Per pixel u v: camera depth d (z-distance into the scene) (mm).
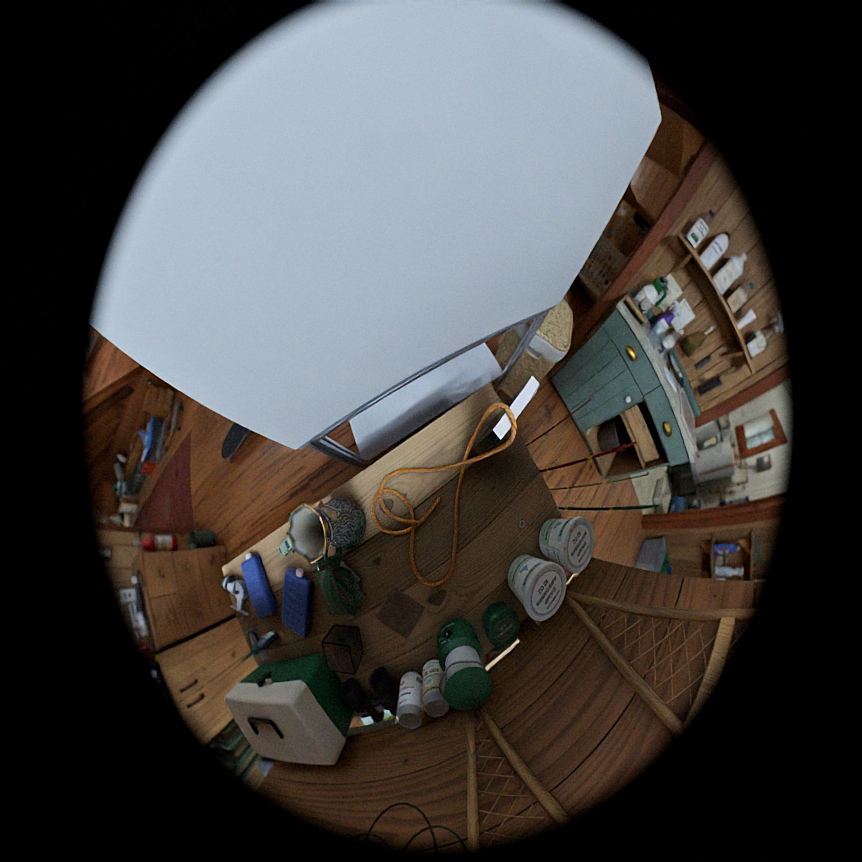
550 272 400
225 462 996
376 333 281
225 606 485
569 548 301
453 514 428
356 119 58
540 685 160
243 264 87
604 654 125
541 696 139
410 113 69
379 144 84
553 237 286
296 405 276
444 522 420
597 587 256
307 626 271
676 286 407
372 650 293
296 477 1075
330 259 150
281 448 1122
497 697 183
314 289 163
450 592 365
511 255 290
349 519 333
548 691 140
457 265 257
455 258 244
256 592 260
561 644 210
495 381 1388
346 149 75
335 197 104
